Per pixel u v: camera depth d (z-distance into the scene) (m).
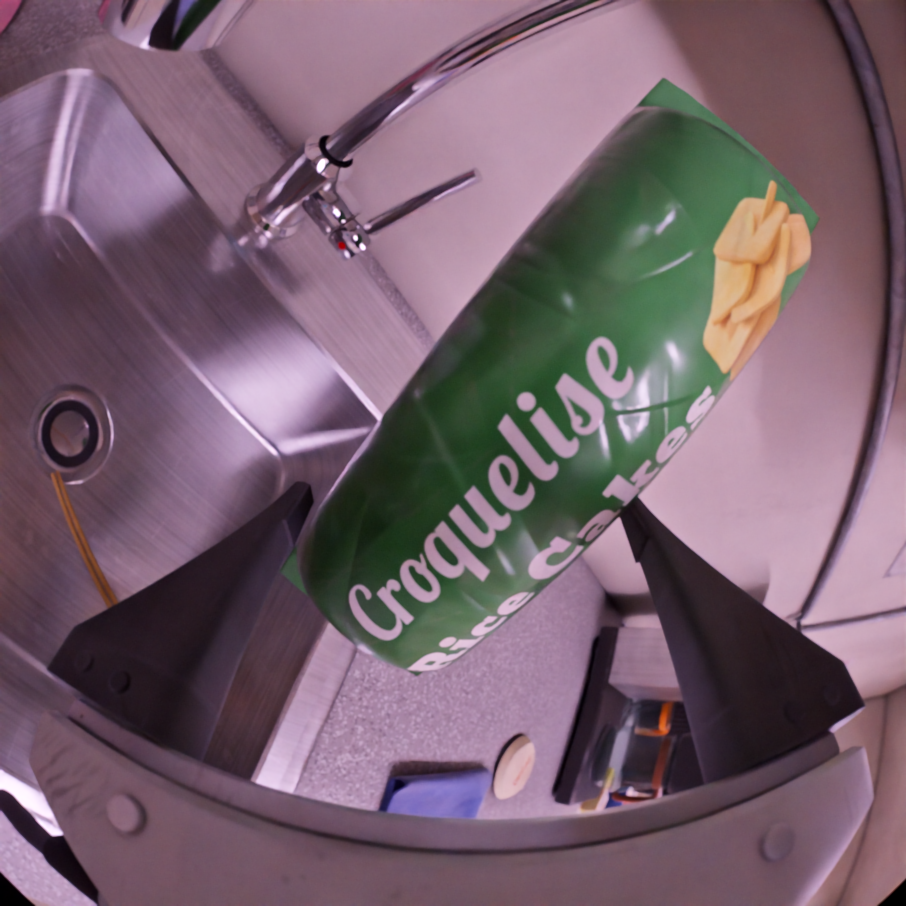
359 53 0.200
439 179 0.275
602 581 0.712
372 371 0.327
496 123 0.227
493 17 0.161
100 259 0.261
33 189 0.163
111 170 0.190
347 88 0.226
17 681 0.121
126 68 0.132
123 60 0.127
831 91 0.101
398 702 0.291
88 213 0.225
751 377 0.302
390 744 0.273
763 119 0.148
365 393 0.318
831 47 0.074
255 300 0.267
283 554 0.089
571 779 0.484
